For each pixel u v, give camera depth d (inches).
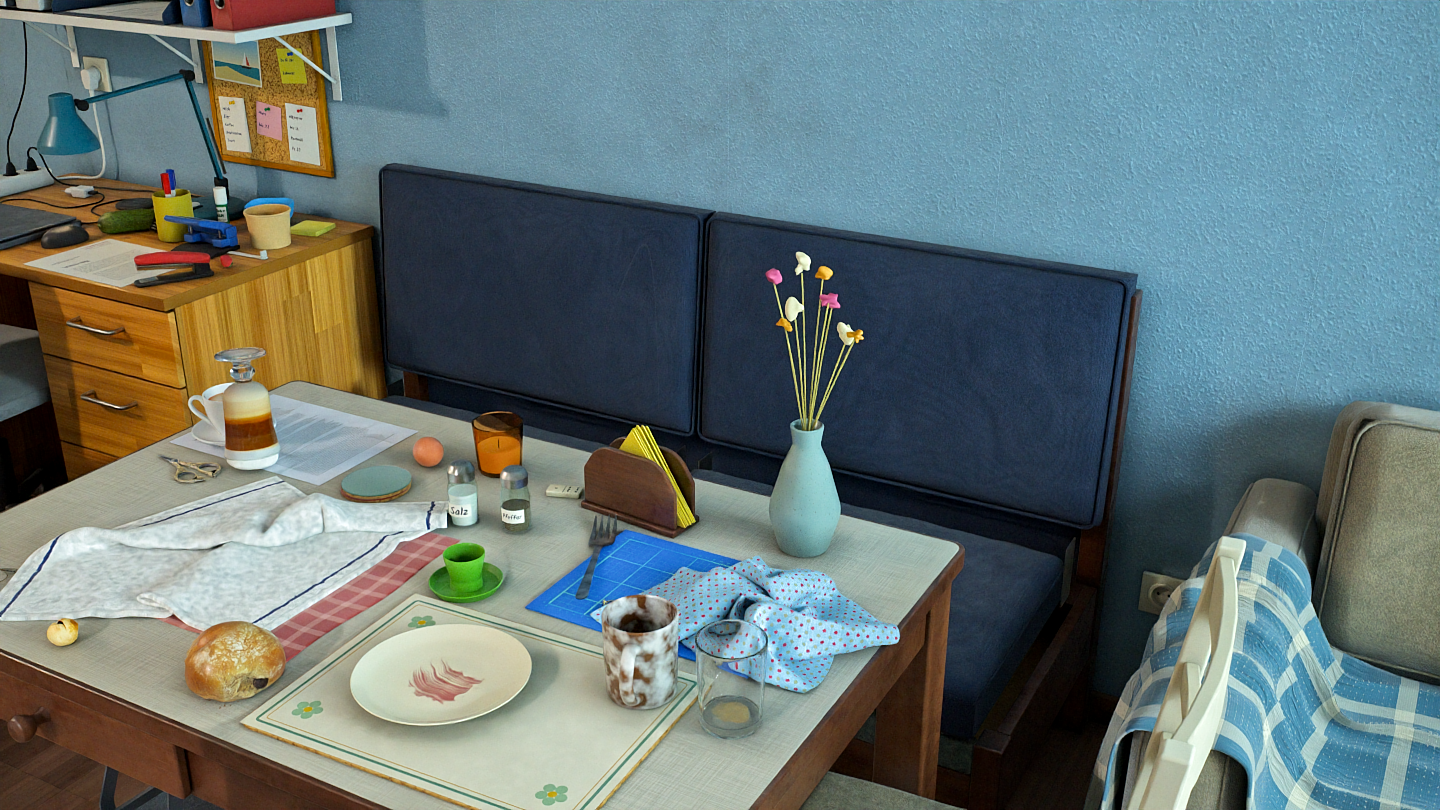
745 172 104.59
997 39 92.04
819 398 101.61
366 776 53.87
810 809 68.88
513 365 114.82
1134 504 98.79
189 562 68.58
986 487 97.47
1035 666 99.65
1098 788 78.36
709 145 105.27
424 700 57.77
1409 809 68.26
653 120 106.88
